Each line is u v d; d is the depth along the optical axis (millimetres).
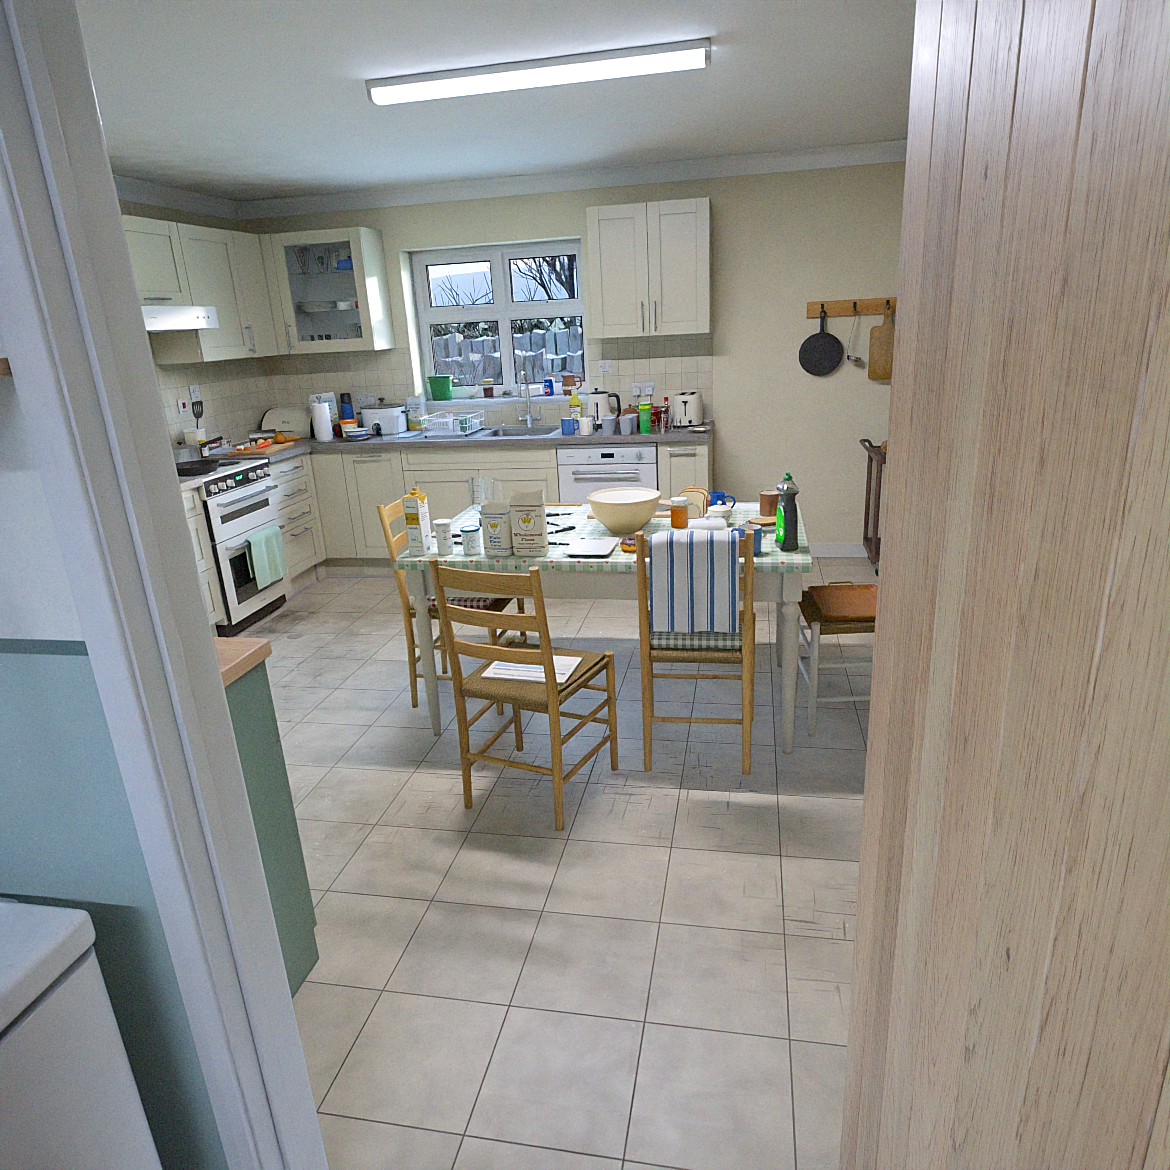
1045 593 396
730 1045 1811
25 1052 990
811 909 2206
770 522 3087
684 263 4592
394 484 5091
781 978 1984
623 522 3089
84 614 1026
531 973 2042
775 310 4869
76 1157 1067
